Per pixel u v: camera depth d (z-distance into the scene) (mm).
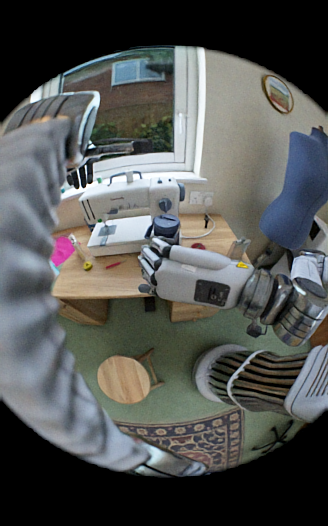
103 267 525
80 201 363
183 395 674
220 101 252
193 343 960
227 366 503
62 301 527
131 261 545
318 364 96
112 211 403
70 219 695
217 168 568
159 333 1017
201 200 722
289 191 383
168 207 405
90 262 521
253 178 601
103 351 884
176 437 366
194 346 943
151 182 399
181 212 791
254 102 200
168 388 718
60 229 733
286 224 466
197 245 564
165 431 421
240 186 653
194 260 147
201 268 149
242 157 501
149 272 186
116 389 423
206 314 941
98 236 527
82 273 504
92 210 397
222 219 746
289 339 88
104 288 465
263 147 425
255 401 211
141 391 429
